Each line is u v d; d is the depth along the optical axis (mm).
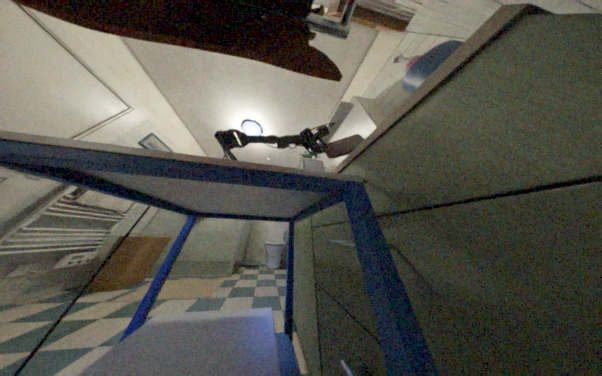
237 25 196
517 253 91
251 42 117
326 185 166
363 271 131
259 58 92
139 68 1180
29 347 470
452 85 140
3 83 569
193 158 148
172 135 1649
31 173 151
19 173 624
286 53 103
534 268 84
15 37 580
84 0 98
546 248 82
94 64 814
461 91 132
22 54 600
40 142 124
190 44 85
